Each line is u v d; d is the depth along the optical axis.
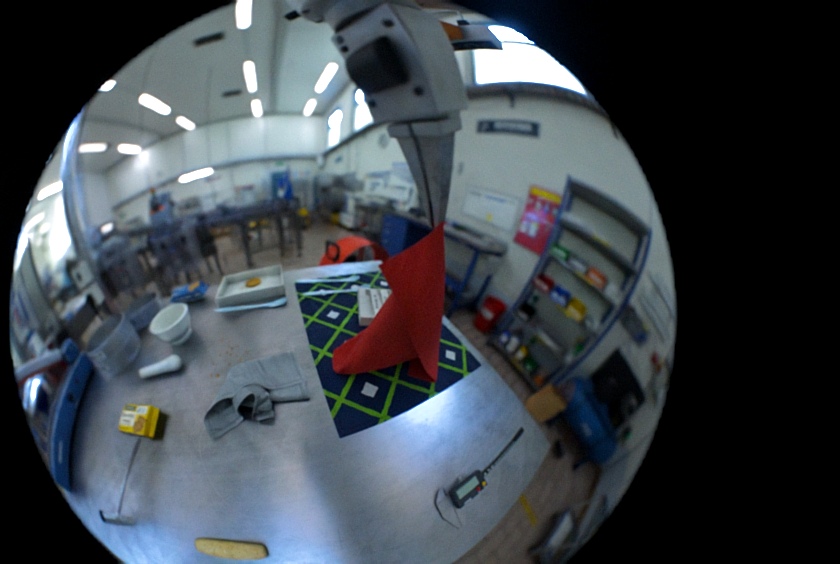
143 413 0.150
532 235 0.953
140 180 3.032
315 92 2.786
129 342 0.237
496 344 1.342
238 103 2.556
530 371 1.024
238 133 4.000
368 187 3.519
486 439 0.187
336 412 0.239
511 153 0.779
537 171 0.644
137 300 0.358
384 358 0.254
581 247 0.534
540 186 0.694
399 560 0.072
